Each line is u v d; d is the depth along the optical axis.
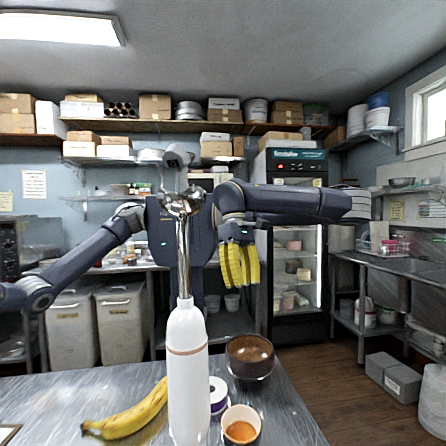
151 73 1.759
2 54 1.496
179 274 0.298
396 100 1.912
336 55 1.594
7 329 2.069
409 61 1.670
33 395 0.468
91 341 1.654
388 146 2.008
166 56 1.570
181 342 0.283
